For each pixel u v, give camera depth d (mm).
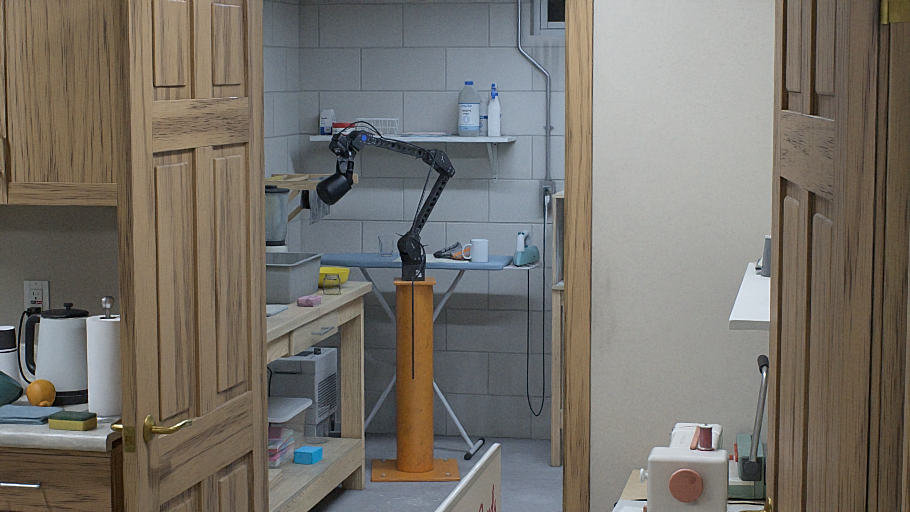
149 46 3672
